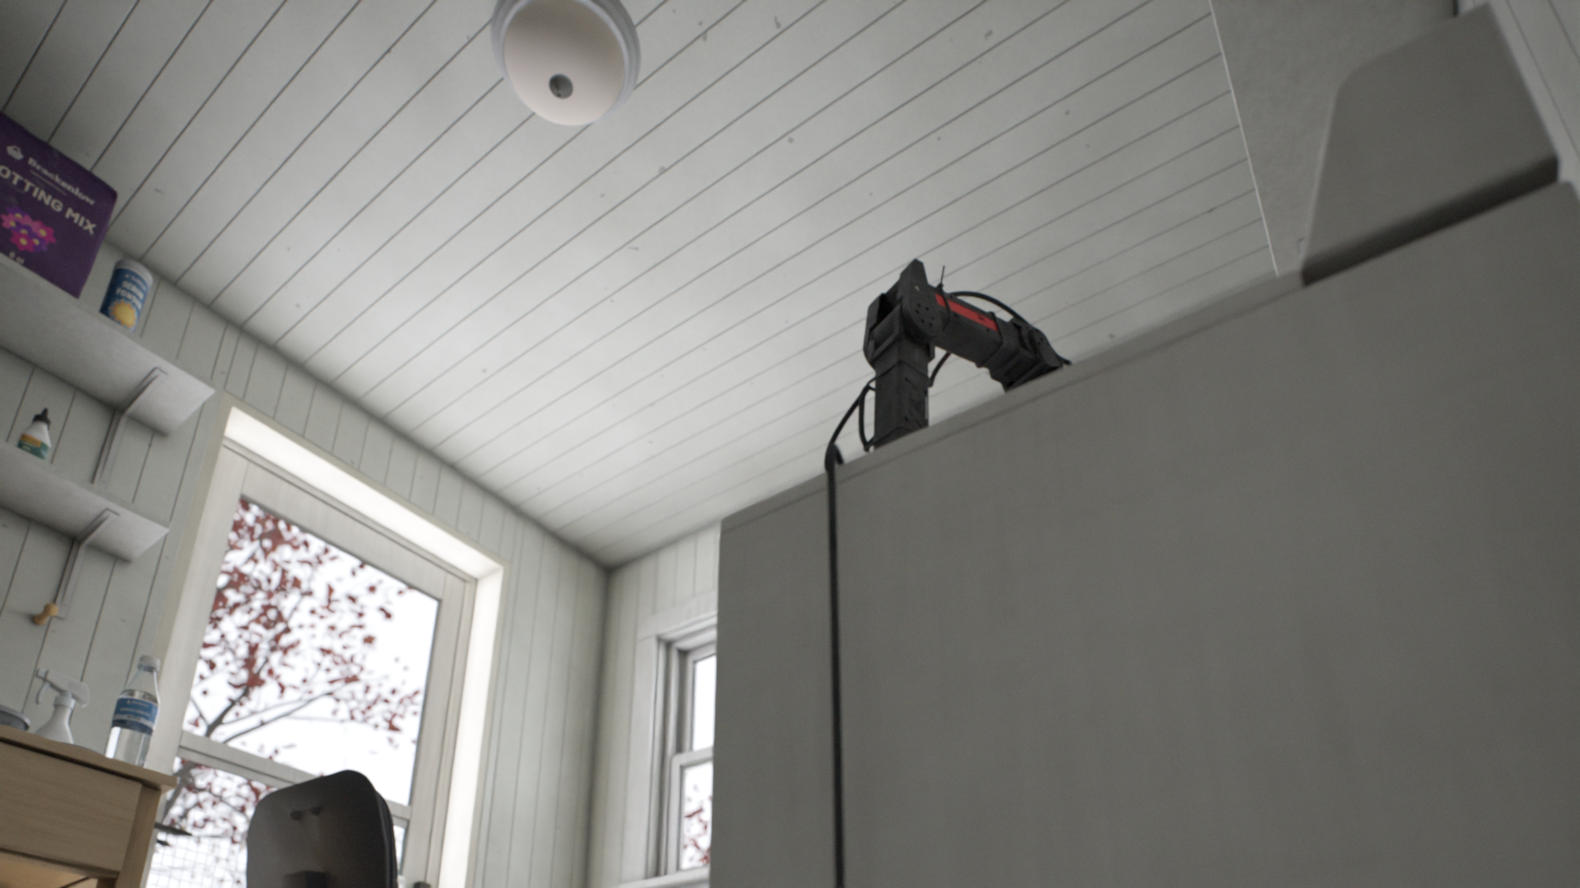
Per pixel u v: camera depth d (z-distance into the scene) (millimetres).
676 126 1849
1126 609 638
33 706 1807
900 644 743
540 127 1851
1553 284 531
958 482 753
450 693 2831
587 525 3102
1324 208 630
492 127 1850
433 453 2771
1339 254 622
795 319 2305
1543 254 539
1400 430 562
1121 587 645
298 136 1861
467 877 2610
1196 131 1832
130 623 1988
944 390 2522
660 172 1943
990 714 678
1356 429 578
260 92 1776
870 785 723
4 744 1346
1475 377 544
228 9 1635
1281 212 1295
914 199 1994
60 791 1396
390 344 2380
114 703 1933
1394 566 544
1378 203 608
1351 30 1068
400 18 1656
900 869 687
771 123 1842
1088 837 611
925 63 1727
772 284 2209
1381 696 529
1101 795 613
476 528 2871
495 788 2748
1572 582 488
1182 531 629
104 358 1896
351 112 1817
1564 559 493
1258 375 627
